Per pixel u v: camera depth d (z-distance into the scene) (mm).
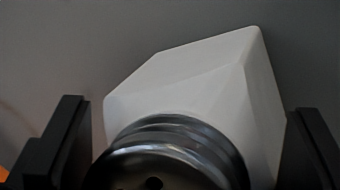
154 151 105
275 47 187
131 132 117
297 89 190
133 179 109
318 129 114
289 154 124
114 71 208
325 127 115
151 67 169
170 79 140
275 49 187
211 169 104
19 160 111
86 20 204
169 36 197
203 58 154
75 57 211
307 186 106
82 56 210
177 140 107
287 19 182
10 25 215
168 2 192
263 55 175
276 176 142
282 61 188
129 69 206
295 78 189
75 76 214
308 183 105
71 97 124
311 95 189
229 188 105
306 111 123
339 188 92
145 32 199
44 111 225
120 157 108
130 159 107
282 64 188
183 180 106
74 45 209
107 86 212
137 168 108
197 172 104
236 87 131
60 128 109
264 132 140
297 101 192
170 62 166
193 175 105
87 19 204
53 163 97
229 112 128
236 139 126
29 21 211
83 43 208
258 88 148
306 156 109
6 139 236
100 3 200
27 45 216
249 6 185
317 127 115
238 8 186
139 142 107
